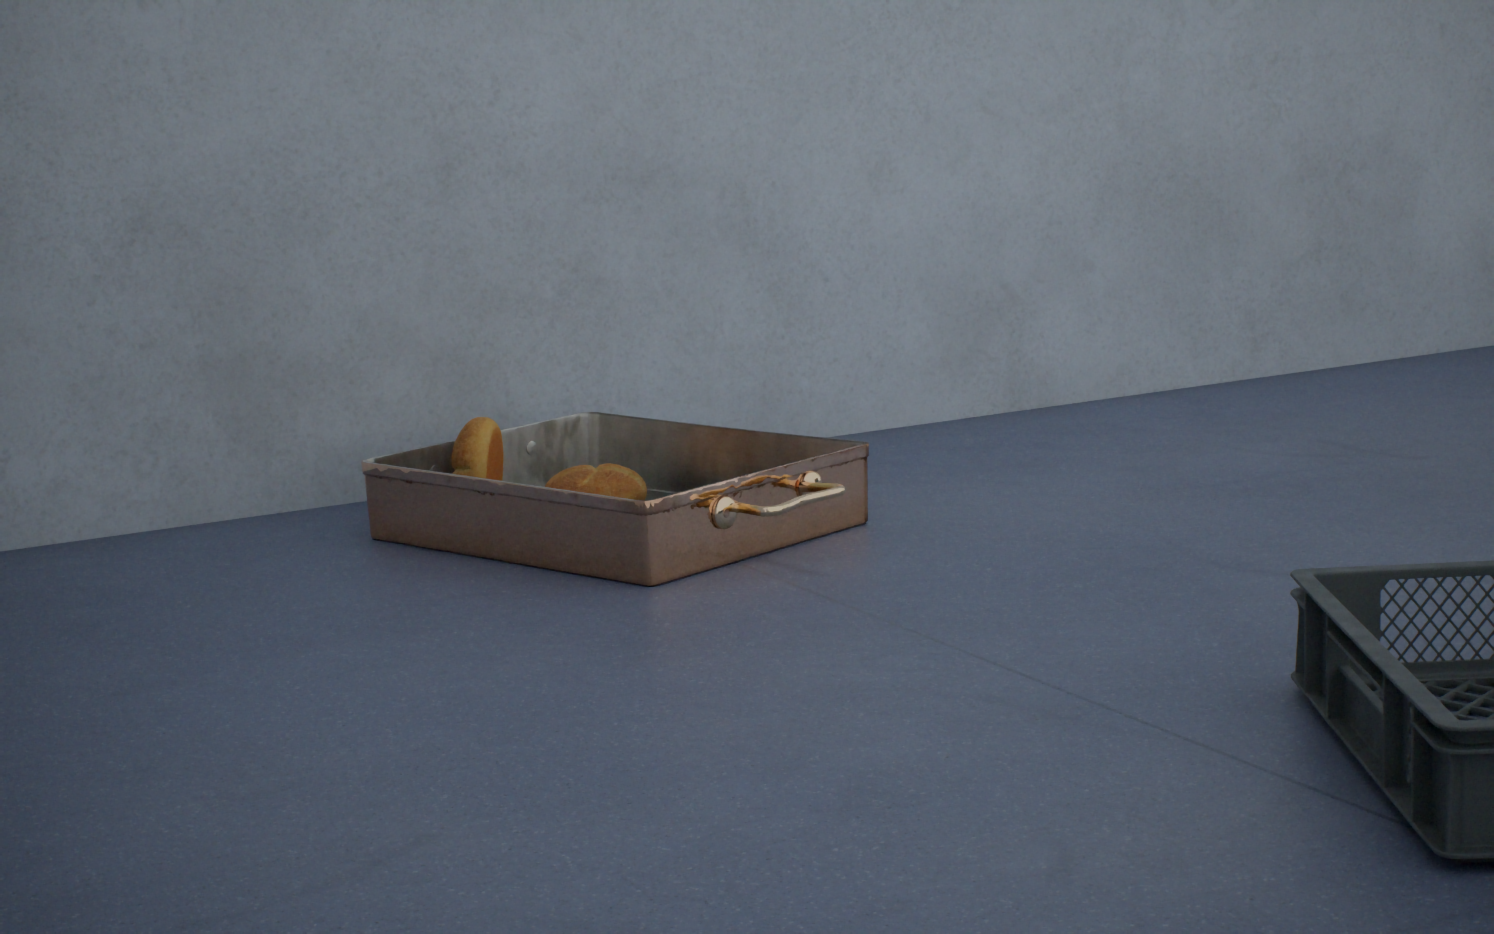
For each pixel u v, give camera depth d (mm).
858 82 2911
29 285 2500
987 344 3053
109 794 1716
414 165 2671
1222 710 1797
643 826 1601
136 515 2588
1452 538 2302
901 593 2186
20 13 2455
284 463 2654
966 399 3051
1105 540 2357
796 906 1449
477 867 1538
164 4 2520
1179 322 3186
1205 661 1927
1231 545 2313
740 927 1420
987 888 1464
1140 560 2270
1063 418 3022
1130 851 1515
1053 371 3105
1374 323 3340
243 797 1697
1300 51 3210
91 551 2508
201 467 2612
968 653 1980
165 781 1740
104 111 2508
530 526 2337
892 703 1851
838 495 2347
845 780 1676
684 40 2798
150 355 2569
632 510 2236
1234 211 3200
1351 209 3290
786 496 2376
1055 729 1769
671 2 2783
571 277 2778
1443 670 1834
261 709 1910
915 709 1833
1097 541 2354
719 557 2311
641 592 2232
